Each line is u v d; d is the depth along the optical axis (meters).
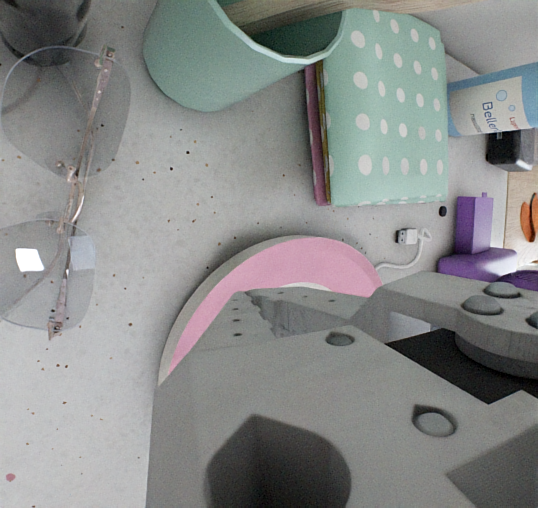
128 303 0.174
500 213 0.433
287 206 0.222
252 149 0.202
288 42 0.154
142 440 0.187
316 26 0.135
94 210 0.158
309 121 0.214
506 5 0.232
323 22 0.131
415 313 0.053
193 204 0.187
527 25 0.257
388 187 0.239
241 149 0.198
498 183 0.418
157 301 0.183
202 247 0.194
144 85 0.162
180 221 0.184
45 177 0.143
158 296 0.183
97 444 0.172
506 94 0.242
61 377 0.158
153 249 0.178
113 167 0.160
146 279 0.178
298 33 0.147
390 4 0.103
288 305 0.089
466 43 0.310
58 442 0.160
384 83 0.222
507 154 0.355
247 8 0.127
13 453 0.147
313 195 0.233
